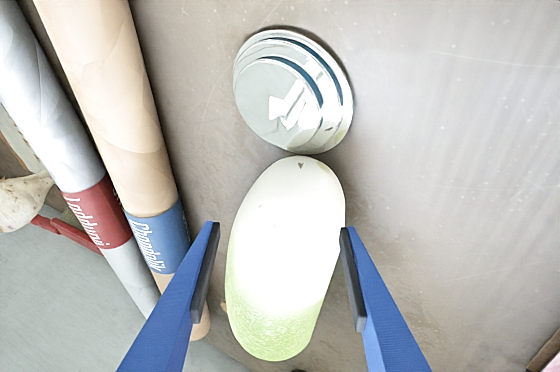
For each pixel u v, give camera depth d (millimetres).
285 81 190
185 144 296
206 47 220
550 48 135
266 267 211
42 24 293
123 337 690
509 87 150
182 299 81
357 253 97
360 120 197
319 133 207
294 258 205
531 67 142
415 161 195
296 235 199
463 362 288
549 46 135
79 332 702
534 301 213
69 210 787
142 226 327
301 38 180
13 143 757
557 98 144
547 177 165
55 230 766
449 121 172
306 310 237
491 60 147
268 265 210
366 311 82
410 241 234
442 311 262
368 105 189
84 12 198
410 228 227
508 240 196
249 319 243
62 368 658
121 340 686
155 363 67
